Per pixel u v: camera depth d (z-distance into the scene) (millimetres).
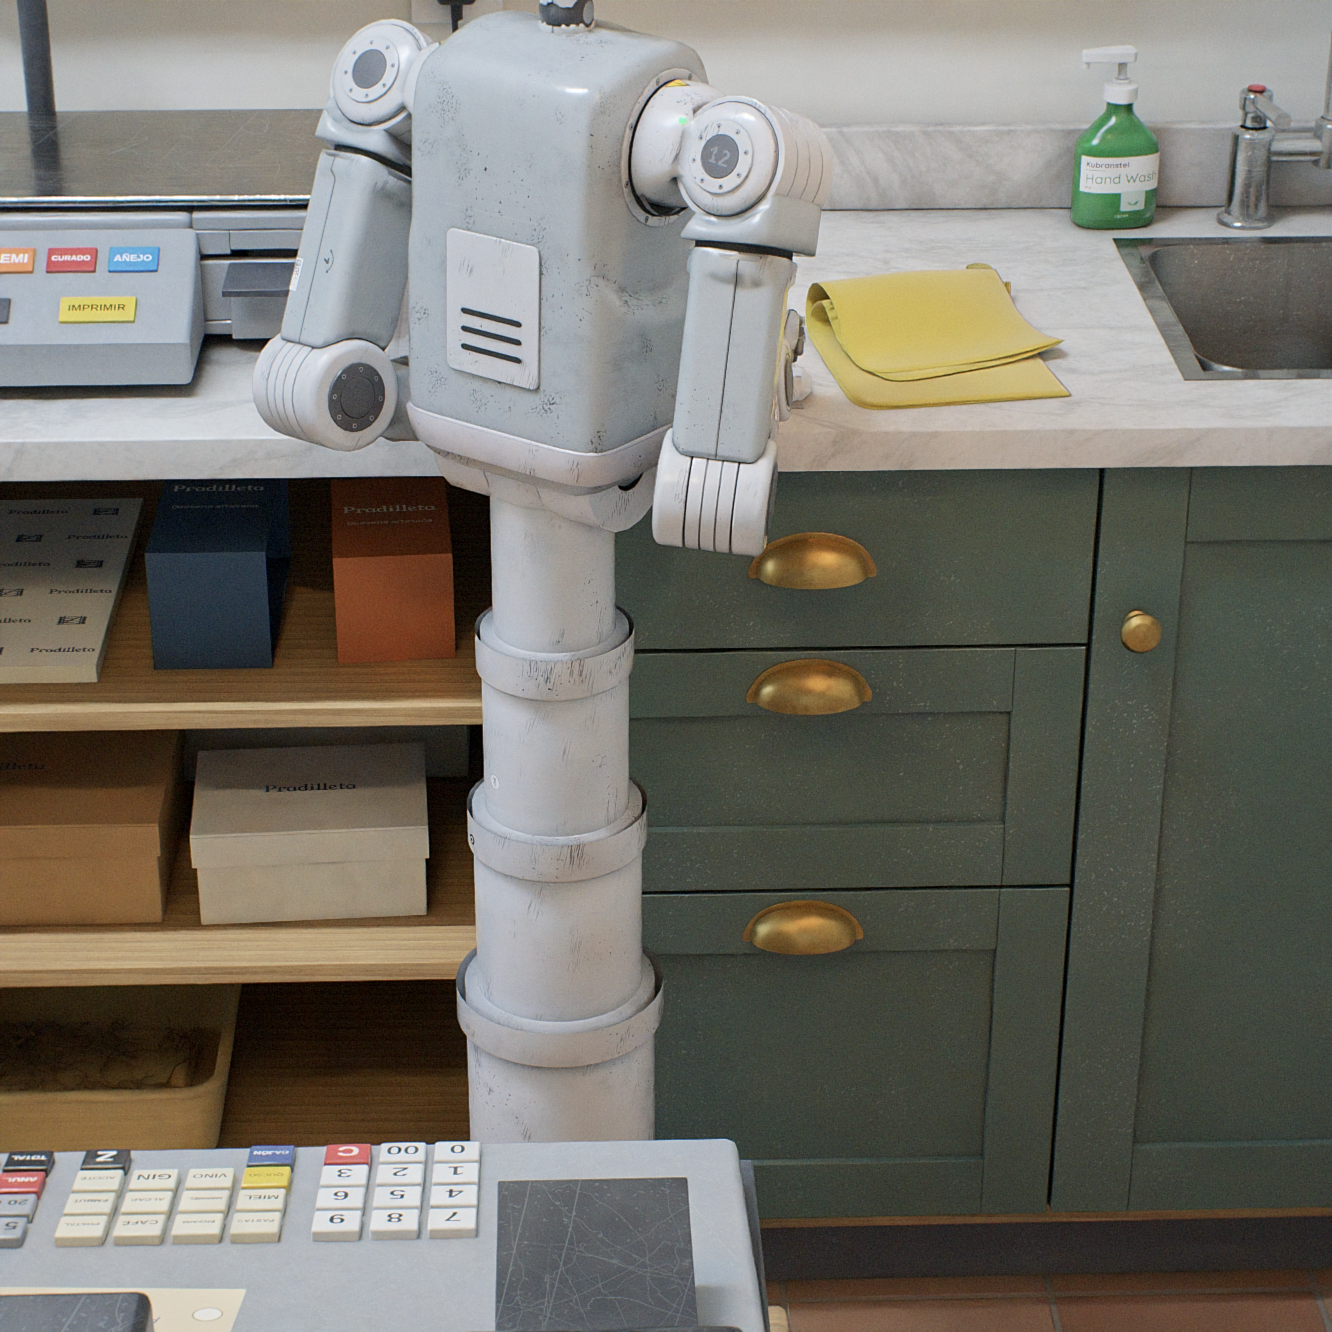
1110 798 2589
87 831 2673
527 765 2265
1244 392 2481
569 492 2136
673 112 2033
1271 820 2614
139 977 2661
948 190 2884
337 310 2169
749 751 2565
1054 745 2564
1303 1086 2740
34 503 2883
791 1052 2702
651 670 2518
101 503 2883
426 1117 2919
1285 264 2815
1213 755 2584
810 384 2463
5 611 2674
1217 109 2881
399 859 2707
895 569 2485
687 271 2050
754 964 2659
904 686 2534
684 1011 2678
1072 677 2536
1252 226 2841
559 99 2020
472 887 2778
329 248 2175
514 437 2131
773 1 2818
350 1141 2884
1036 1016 2685
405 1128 2903
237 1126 2905
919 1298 2868
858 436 2409
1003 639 2518
